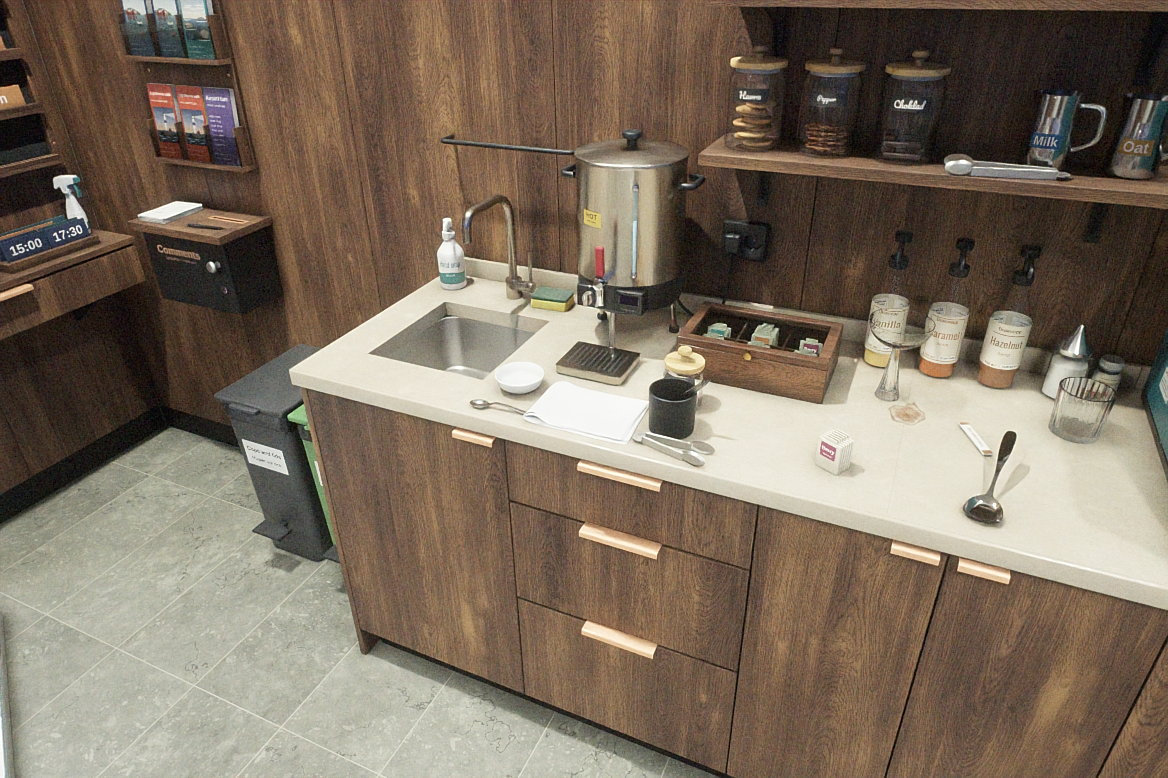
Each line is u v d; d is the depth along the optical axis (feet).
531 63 5.801
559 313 6.194
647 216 5.027
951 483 4.190
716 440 4.591
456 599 5.958
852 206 5.283
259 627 7.247
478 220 6.659
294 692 6.609
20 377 8.511
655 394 4.691
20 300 7.543
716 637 4.941
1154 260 4.677
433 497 5.512
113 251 8.349
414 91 6.344
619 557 4.986
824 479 4.243
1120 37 4.266
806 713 4.908
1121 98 4.387
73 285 7.987
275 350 8.637
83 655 7.000
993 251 5.035
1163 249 4.631
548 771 5.936
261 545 8.239
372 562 6.217
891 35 4.726
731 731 5.367
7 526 8.593
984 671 4.187
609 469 4.610
